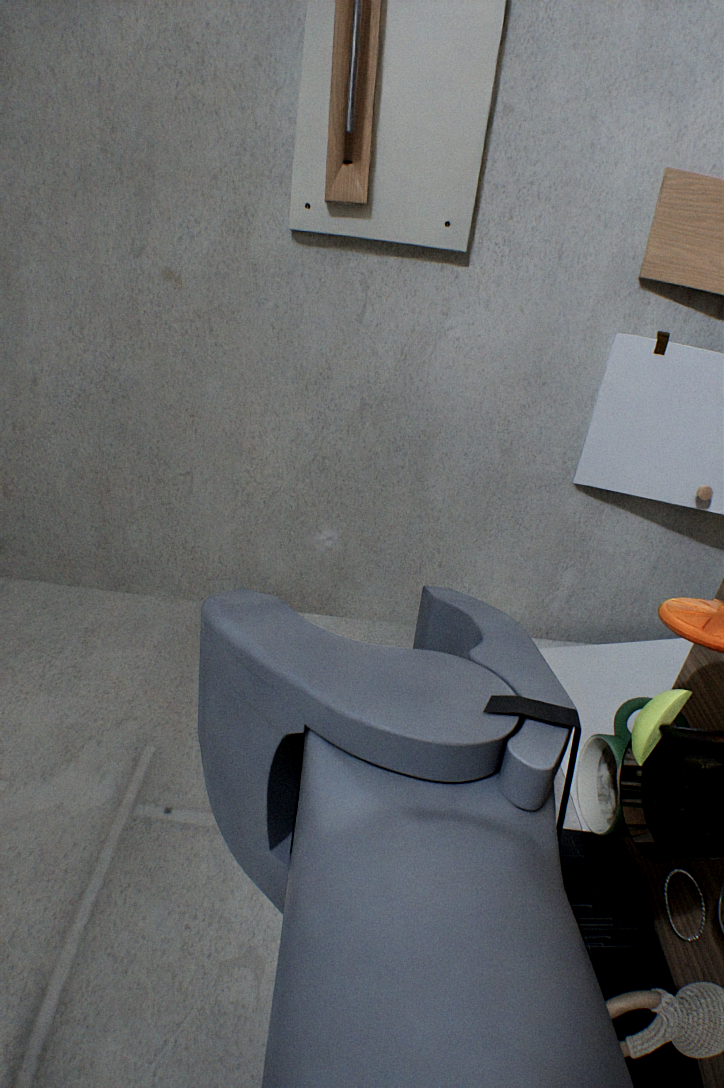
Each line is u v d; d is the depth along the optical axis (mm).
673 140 862
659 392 1020
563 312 999
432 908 93
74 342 1038
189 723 975
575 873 521
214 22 803
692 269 929
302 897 110
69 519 1208
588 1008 82
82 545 1236
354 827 116
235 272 981
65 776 842
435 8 774
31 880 689
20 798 794
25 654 1067
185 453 1135
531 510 1176
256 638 159
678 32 782
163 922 673
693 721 480
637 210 916
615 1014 343
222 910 699
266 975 634
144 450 1134
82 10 786
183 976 619
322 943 95
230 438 1119
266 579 1265
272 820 161
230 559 1244
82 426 1113
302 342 1033
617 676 1166
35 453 1140
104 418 1105
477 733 128
